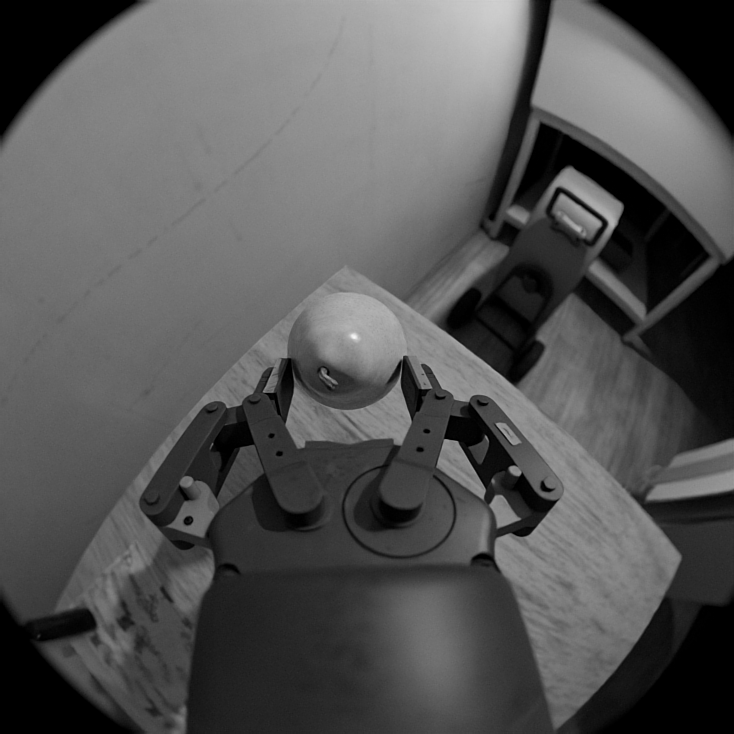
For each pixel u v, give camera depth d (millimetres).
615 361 1111
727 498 239
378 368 134
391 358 145
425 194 770
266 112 262
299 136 337
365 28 206
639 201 1981
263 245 457
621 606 142
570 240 580
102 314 266
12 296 118
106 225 202
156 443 511
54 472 260
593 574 172
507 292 879
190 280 376
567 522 202
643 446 920
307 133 342
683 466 515
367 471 80
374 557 56
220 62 151
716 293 1418
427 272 1285
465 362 272
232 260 423
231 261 423
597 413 1013
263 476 77
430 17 218
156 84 121
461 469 232
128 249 251
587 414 1015
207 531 63
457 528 62
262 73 203
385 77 328
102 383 317
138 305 316
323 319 130
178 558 196
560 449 232
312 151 379
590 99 427
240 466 237
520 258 726
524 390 1076
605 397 1040
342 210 555
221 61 151
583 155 2363
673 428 927
